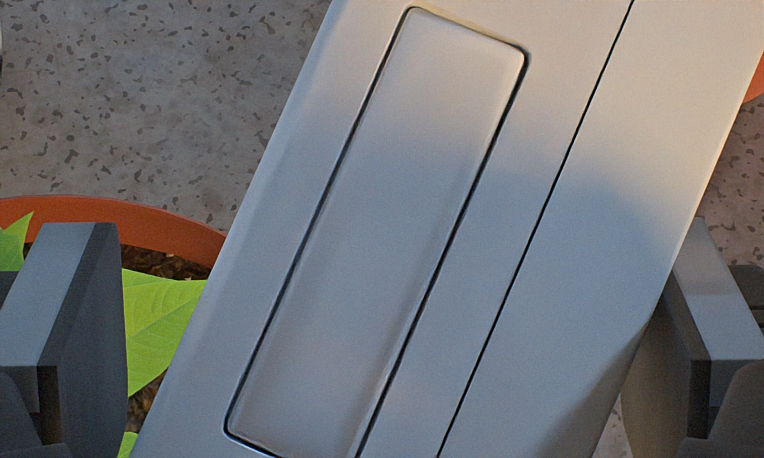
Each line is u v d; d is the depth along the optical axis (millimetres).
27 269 162
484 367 154
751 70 157
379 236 154
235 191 563
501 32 156
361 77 156
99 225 173
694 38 157
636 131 156
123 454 328
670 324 152
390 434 153
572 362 154
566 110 156
